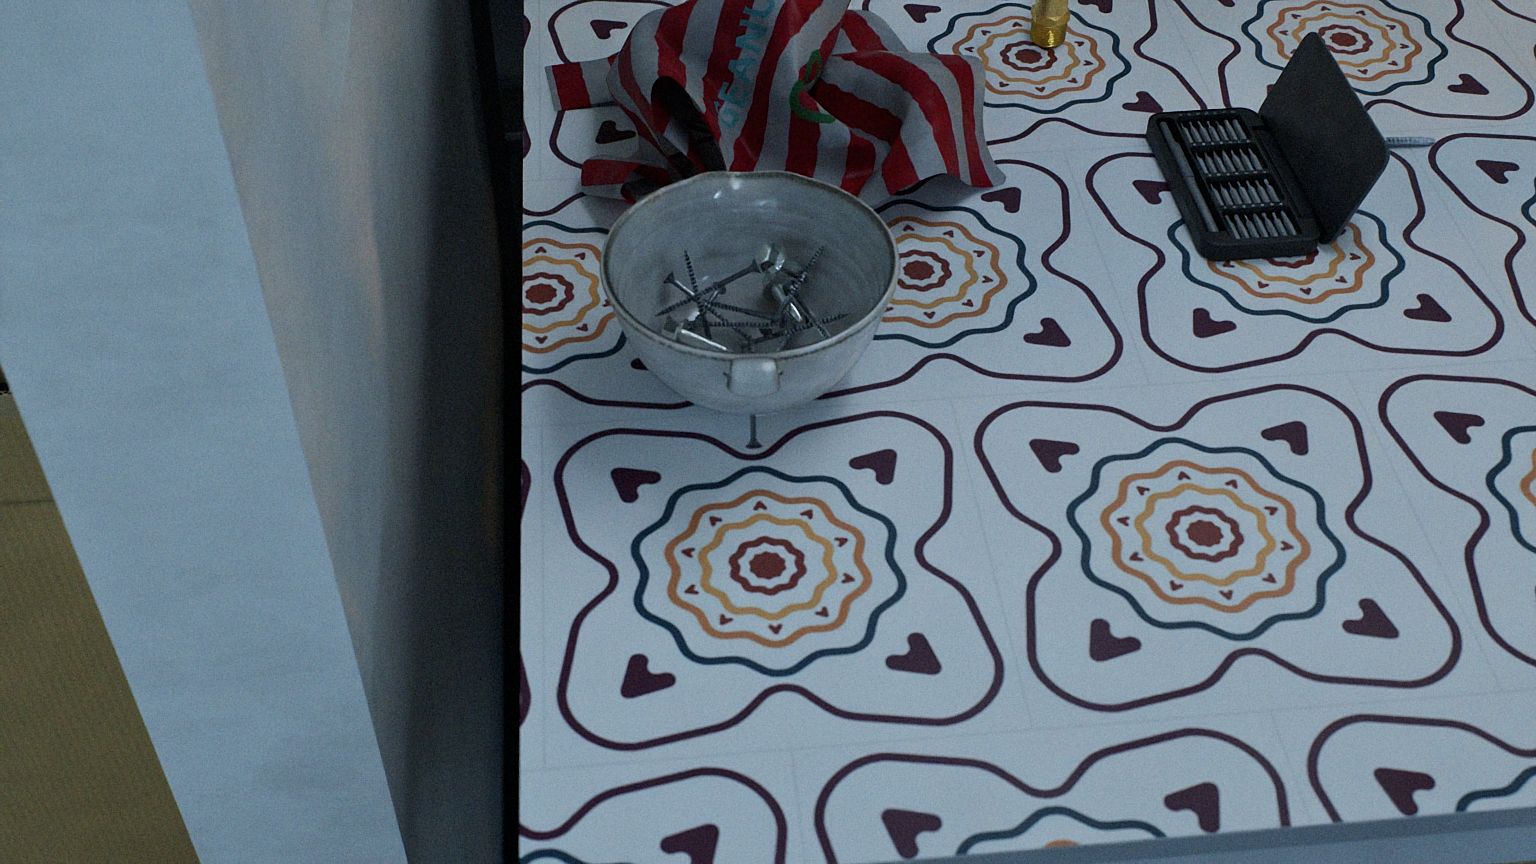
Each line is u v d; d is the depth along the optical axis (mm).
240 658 946
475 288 1934
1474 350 1113
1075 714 911
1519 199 1226
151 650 933
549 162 1255
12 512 1348
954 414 1071
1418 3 1411
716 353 977
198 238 757
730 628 951
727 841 856
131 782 1592
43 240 749
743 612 959
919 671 930
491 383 2060
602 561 985
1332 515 1011
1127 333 1124
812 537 998
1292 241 1170
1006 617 957
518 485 2219
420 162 1470
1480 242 1191
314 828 1058
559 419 1067
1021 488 1026
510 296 2315
